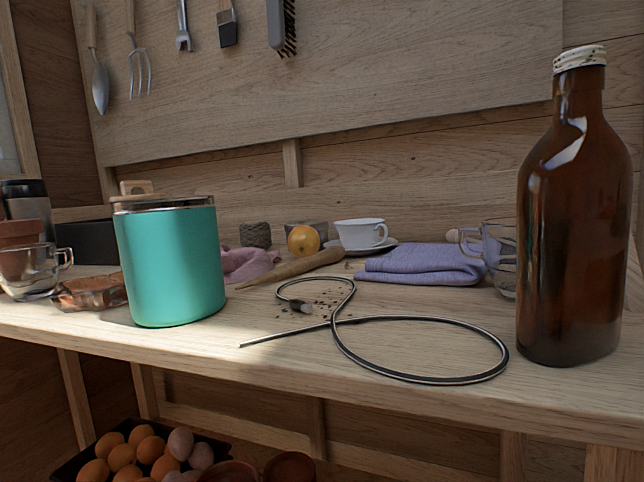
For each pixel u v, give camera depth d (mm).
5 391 859
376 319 318
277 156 875
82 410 1007
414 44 658
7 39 841
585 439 180
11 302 495
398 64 676
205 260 356
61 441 982
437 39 641
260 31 777
